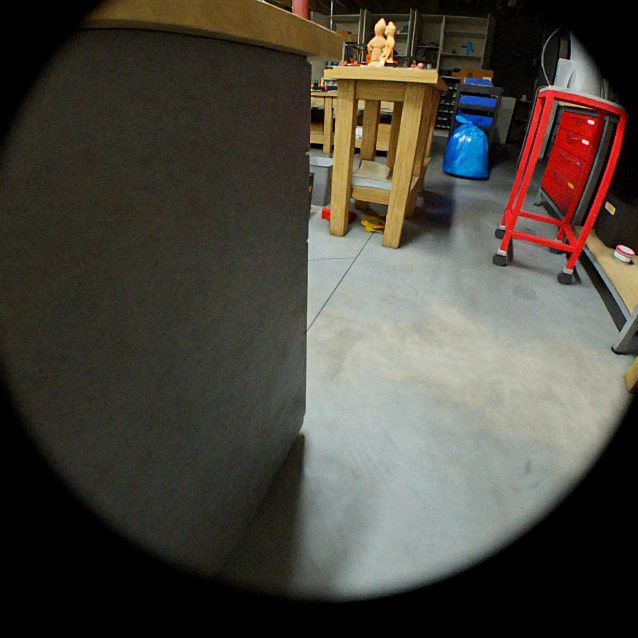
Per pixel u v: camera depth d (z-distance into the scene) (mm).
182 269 244
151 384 237
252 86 266
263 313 397
